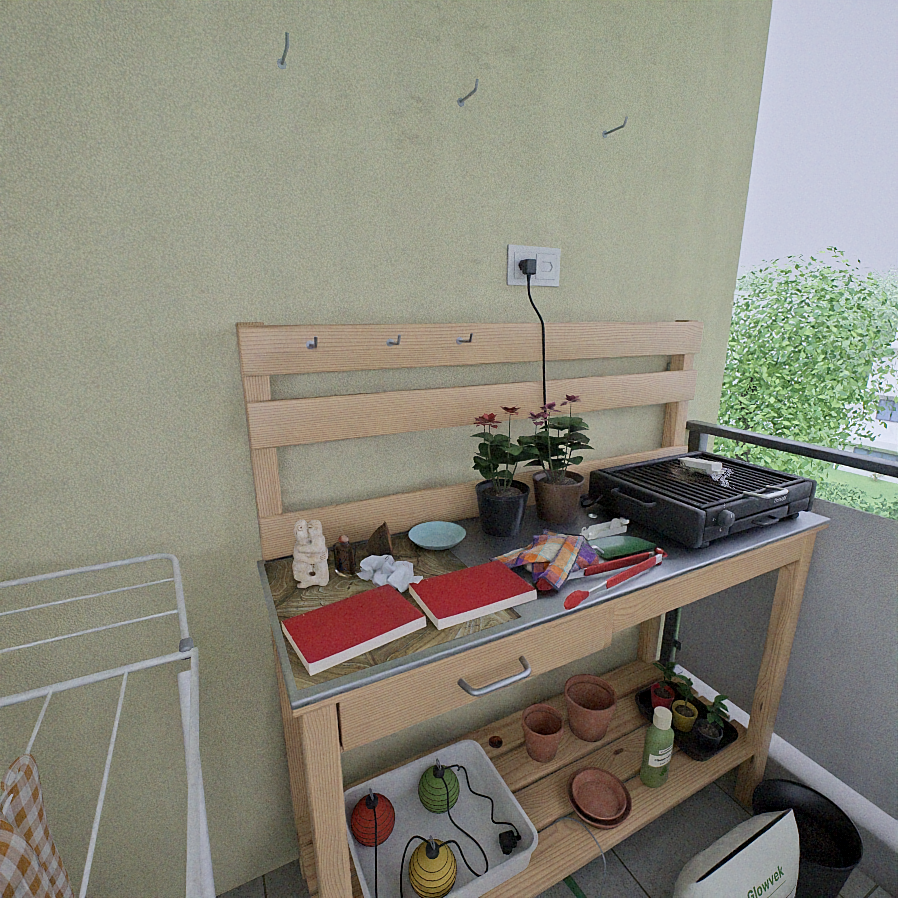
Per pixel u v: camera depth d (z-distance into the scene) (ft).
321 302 2.997
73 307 2.450
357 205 2.961
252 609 3.249
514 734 4.320
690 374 4.357
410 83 2.935
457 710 4.328
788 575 3.745
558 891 3.670
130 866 3.270
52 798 2.941
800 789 3.951
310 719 1.998
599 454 4.394
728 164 4.300
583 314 3.945
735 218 4.499
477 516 3.659
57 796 2.951
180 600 2.358
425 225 3.182
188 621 3.074
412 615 2.348
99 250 2.445
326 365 2.869
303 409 2.867
